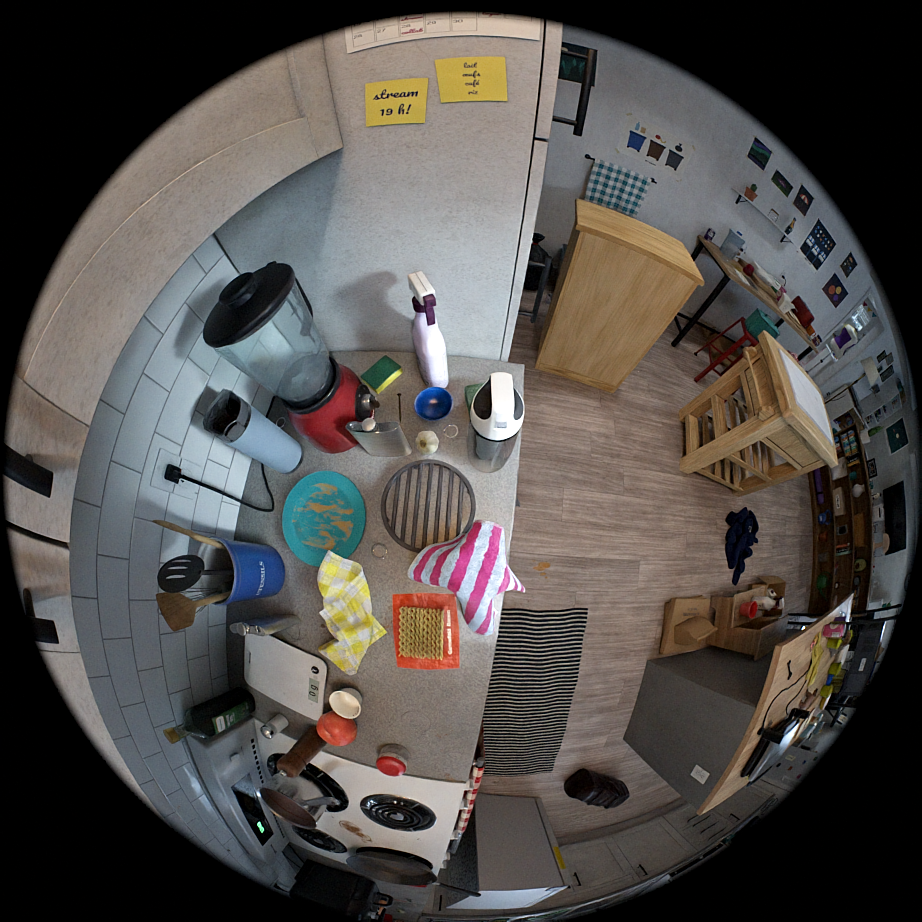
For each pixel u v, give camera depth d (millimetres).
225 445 472
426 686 439
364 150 182
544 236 1496
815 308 773
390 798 344
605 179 968
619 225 755
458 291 448
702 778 322
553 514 1436
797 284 767
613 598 1301
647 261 749
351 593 479
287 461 508
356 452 569
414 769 372
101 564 150
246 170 84
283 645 436
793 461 810
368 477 554
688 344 1816
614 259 813
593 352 1376
